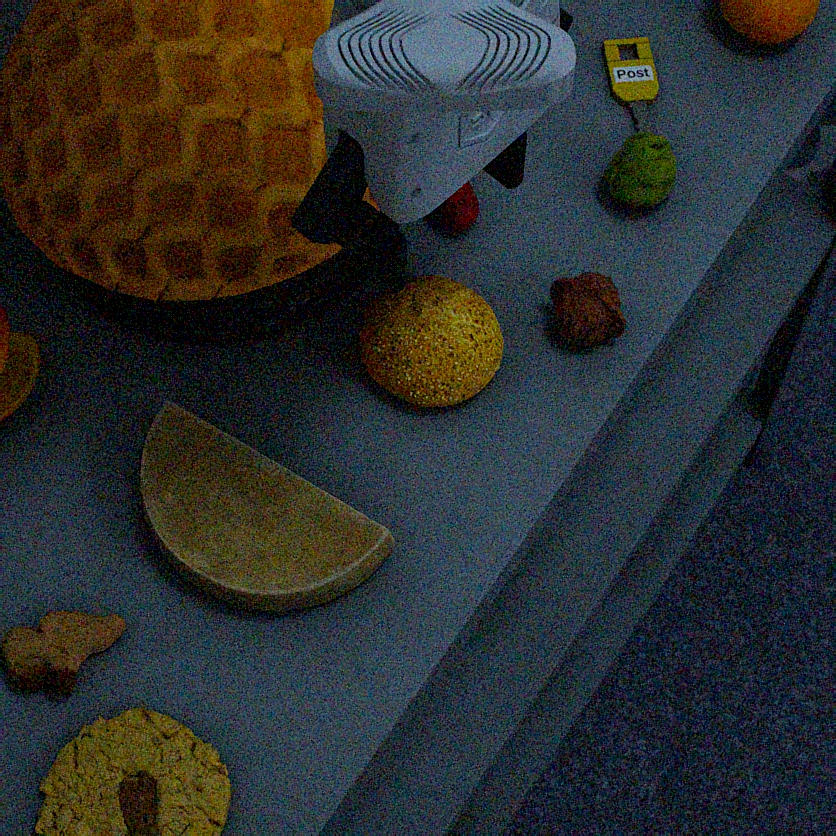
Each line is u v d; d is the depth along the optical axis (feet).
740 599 5.636
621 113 3.058
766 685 5.492
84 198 2.528
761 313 4.378
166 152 2.488
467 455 2.731
